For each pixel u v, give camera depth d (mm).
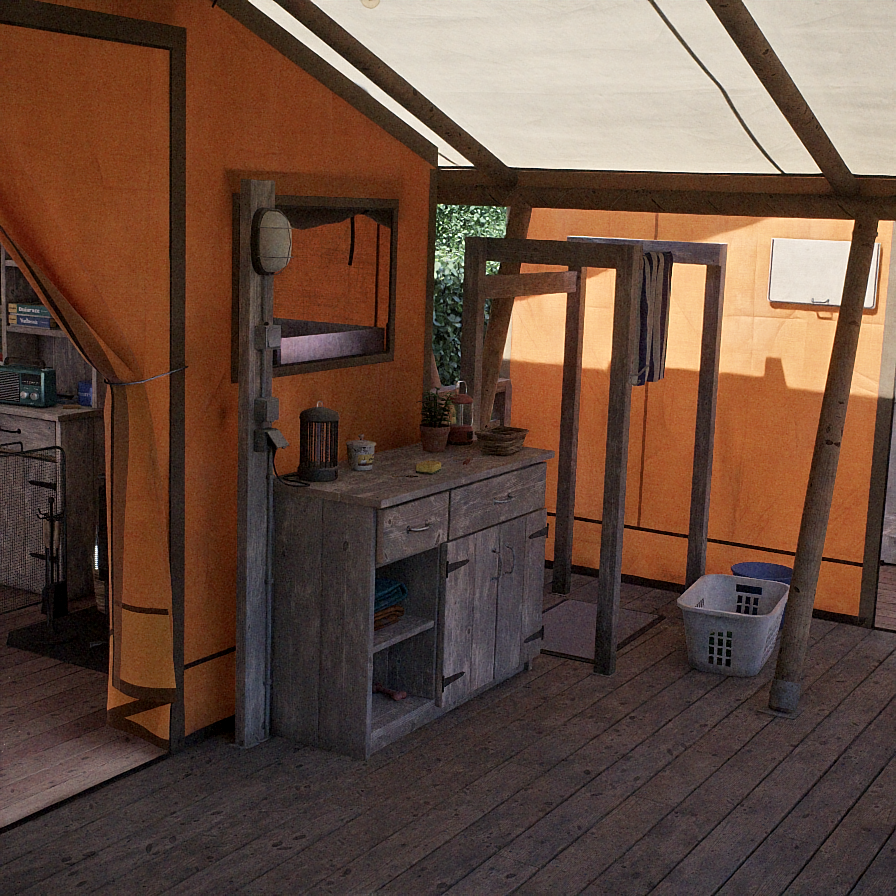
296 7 4740
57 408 6196
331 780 4394
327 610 4553
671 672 5536
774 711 5125
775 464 6352
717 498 6520
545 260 5438
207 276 4421
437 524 4696
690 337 6485
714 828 4178
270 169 4623
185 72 4224
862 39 4233
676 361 6537
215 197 4409
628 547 6793
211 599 4624
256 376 4444
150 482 4148
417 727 4847
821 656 5805
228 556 4671
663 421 6612
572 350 6384
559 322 6833
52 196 3897
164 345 4292
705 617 5487
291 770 4461
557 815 4202
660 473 6655
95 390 6200
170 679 4154
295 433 4912
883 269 5991
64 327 3988
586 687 5328
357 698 4534
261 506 4546
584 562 6935
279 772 4442
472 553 4926
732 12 4100
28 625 5837
